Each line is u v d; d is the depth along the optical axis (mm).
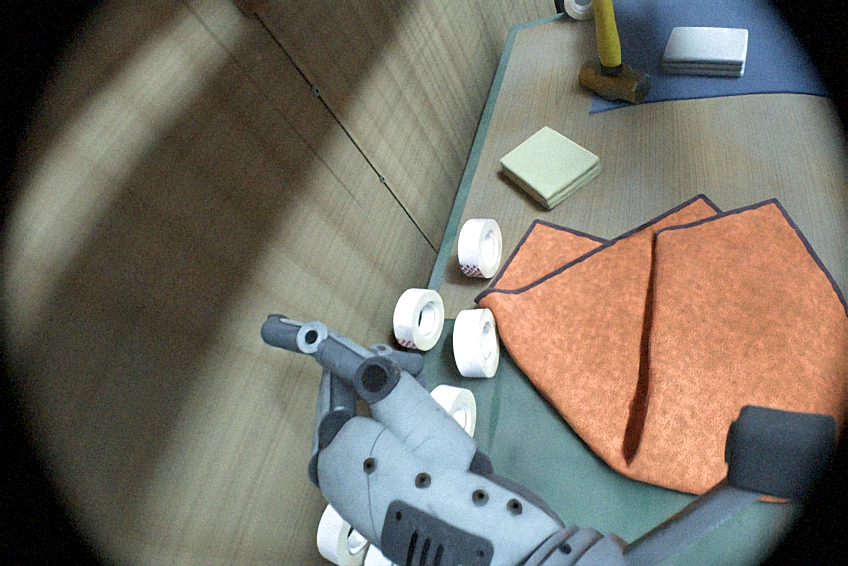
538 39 538
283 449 270
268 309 259
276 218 263
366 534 139
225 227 230
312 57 284
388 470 137
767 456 77
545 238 351
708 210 294
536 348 292
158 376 196
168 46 191
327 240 305
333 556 241
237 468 237
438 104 453
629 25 465
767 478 76
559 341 293
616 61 371
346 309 326
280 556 265
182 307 208
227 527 229
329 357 177
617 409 251
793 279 235
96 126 165
